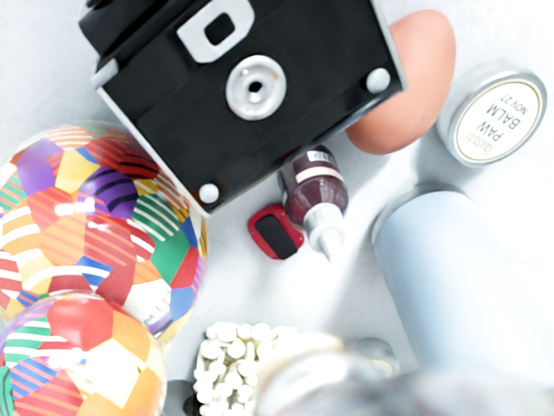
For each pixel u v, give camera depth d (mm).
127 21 173
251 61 173
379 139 294
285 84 180
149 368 243
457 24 293
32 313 237
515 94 301
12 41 292
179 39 169
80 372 222
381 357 500
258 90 186
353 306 478
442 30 261
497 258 315
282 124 193
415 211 358
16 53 297
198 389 475
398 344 525
